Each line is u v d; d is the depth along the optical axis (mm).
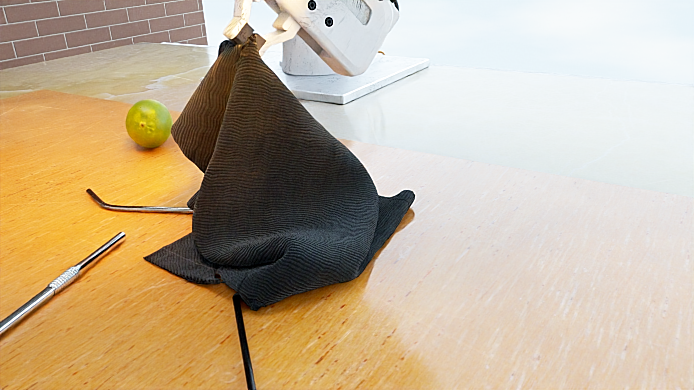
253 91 460
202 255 462
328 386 335
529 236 491
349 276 427
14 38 2224
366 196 518
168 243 506
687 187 577
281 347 369
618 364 343
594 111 831
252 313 405
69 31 2405
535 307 398
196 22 2972
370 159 678
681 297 402
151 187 626
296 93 962
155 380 346
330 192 514
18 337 390
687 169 620
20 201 605
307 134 489
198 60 1331
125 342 381
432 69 1138
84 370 357
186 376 348
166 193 609
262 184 485
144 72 1227
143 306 418
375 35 510
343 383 337
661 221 506
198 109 474
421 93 967
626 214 521
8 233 537
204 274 444
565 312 391
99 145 768
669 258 449
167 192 611
